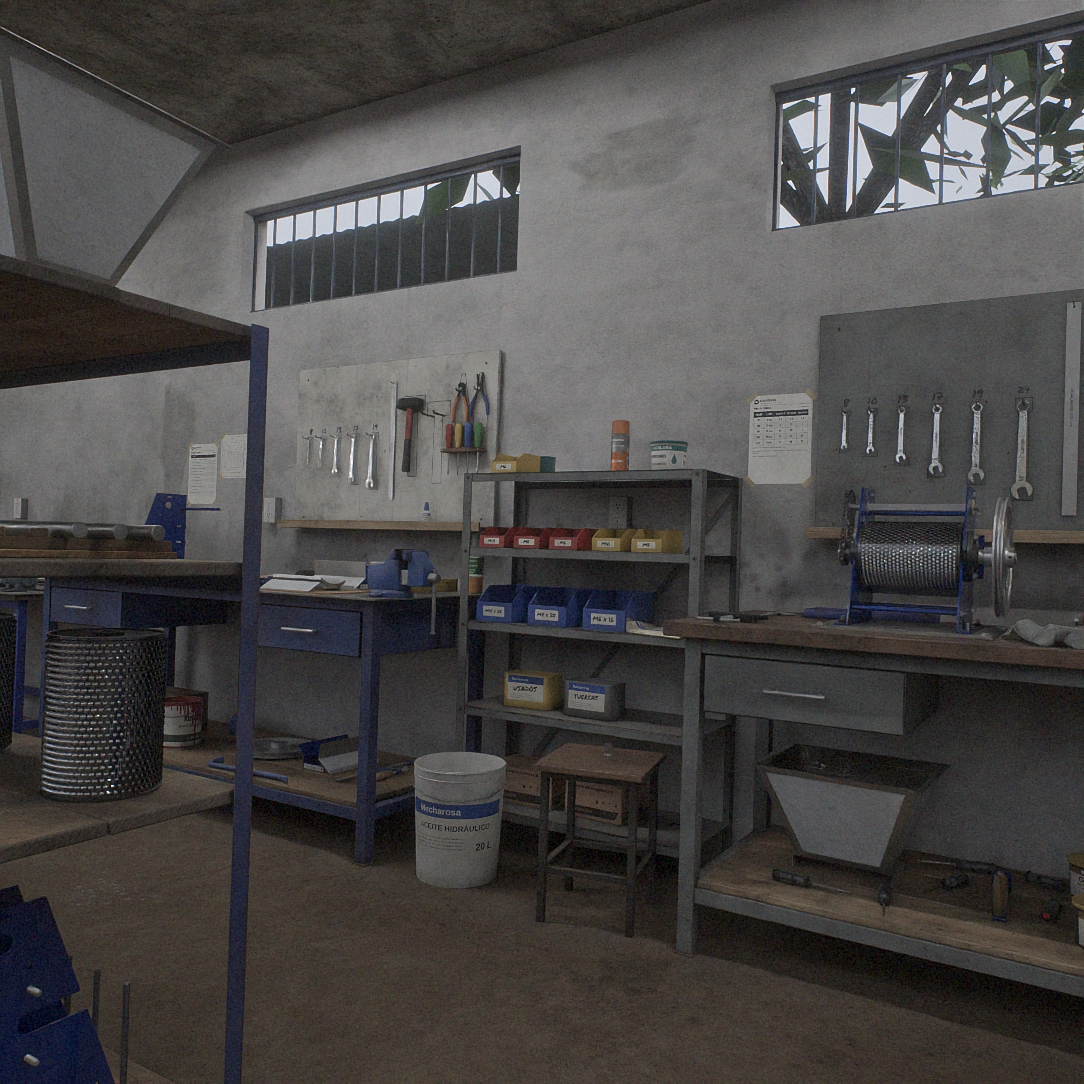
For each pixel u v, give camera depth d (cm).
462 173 385.9
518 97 364.9
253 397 146.8
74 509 513.5
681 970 234.2
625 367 336.8
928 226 283.7
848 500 251.0
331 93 398.7
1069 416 258.9
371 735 303.9
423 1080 182.2
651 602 314.6
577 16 335.4
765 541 307.6
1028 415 265.2
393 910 266.6
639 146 336.3
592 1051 194.8
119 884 279.7
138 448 485.1
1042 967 201.4
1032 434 264.6
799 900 230.8
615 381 338.7
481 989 220.6
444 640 345.4
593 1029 203.8
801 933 259.8
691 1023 207.8
